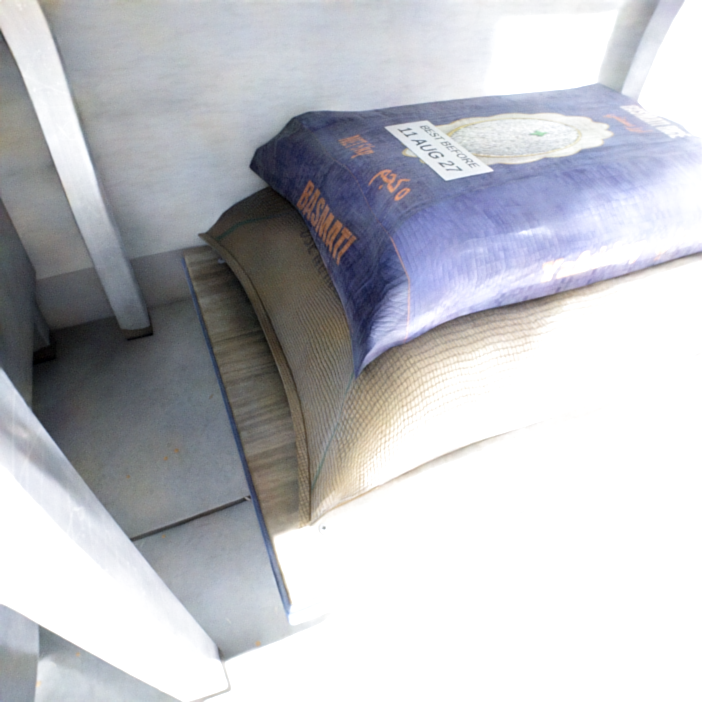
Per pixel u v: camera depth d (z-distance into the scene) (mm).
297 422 358
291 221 421
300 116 394
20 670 287
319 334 364
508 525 358
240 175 599
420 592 443
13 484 118
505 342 323
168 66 486
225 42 490
